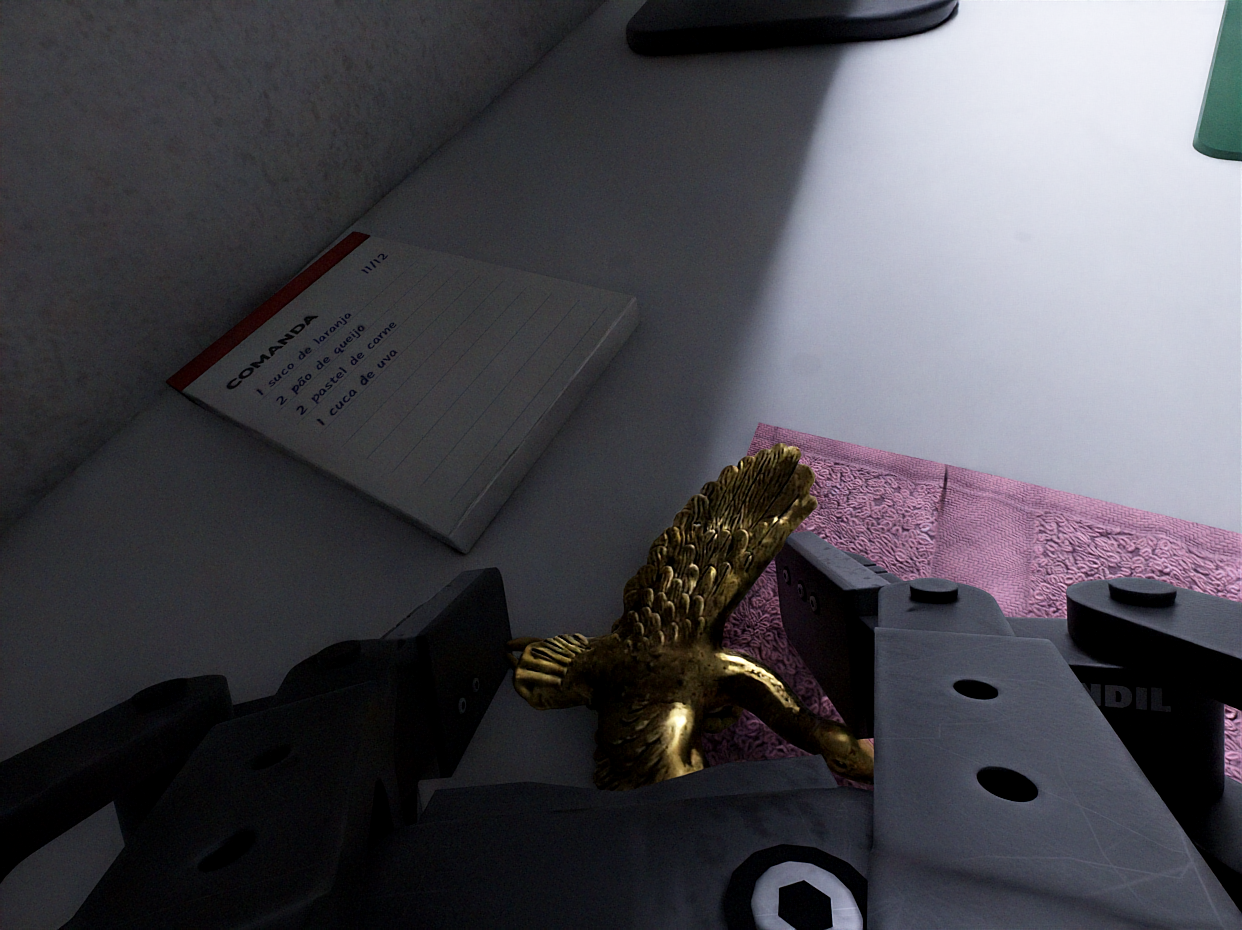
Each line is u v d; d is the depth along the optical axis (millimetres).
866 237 182
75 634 145
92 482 181
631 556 129
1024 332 146
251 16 202
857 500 122
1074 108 204
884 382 145
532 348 162
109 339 190
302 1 217
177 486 172
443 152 287
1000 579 107
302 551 148
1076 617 54
